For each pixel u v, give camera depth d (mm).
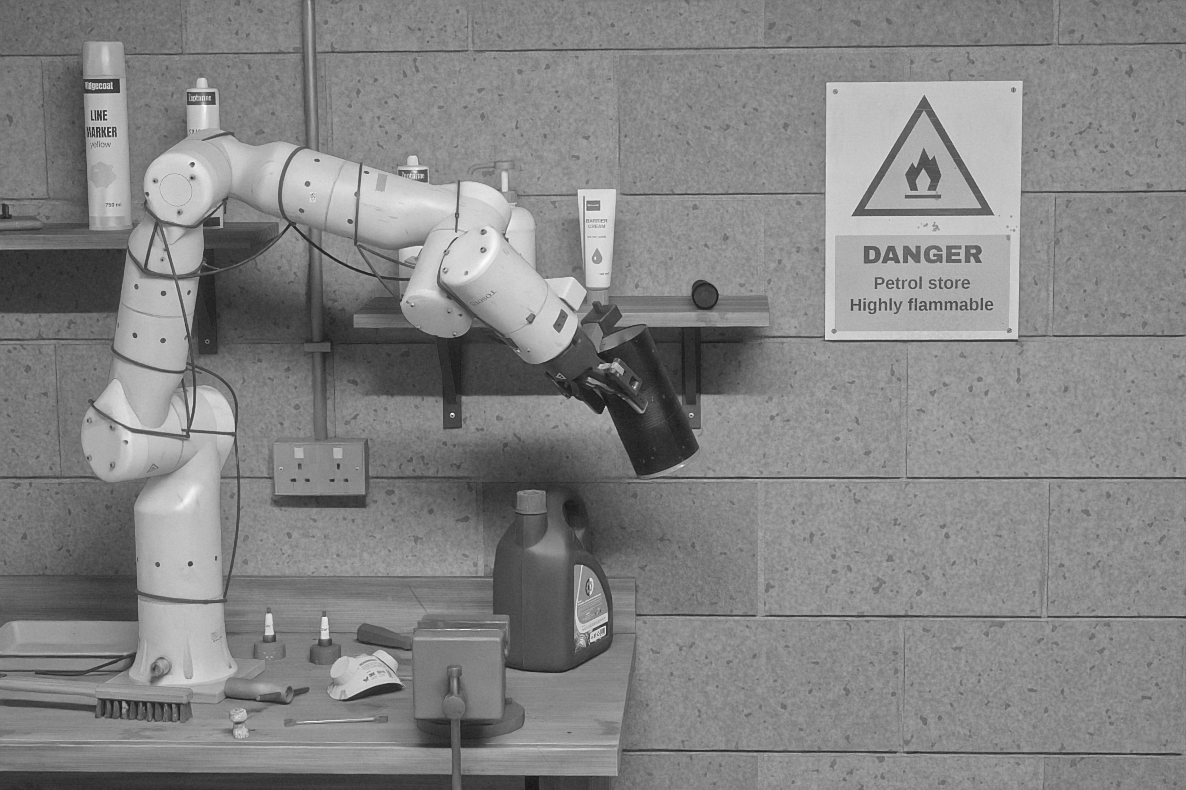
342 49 3644
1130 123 3590
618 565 3747
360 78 3650
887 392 3677
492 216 3228
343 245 3692
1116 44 3581
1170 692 3725
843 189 3622
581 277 3678
